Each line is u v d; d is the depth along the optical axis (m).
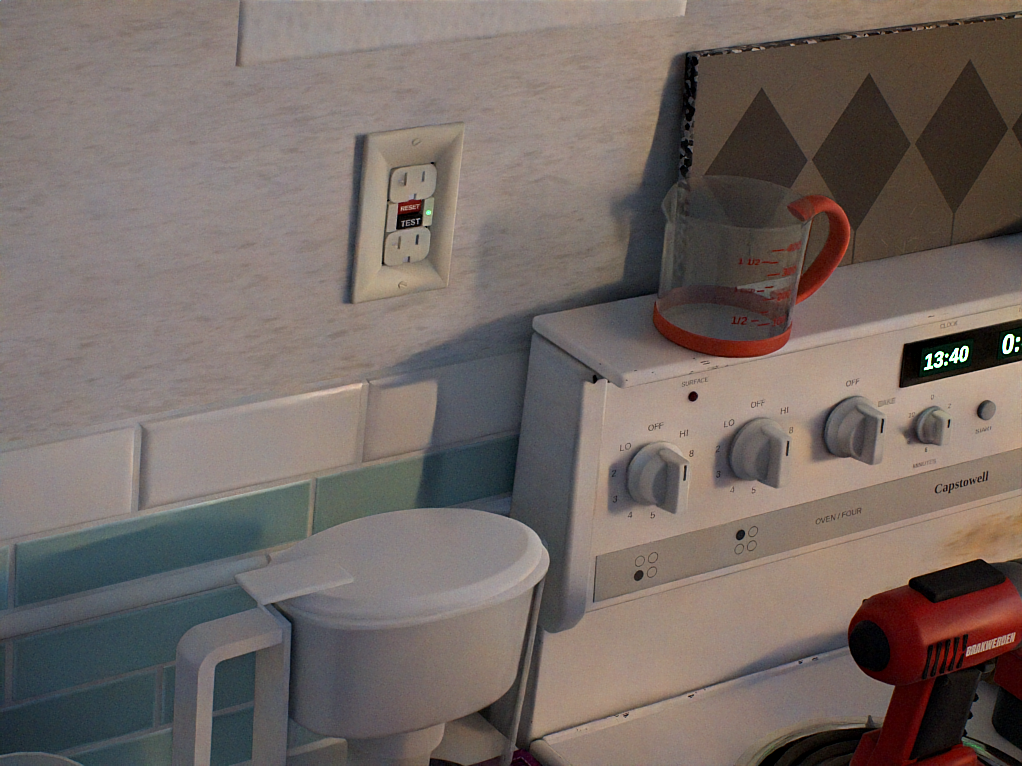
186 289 1.464
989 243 1.803
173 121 1.409
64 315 1.424
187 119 1.413
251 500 1.550
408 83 1.490
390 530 1.487
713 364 1.580
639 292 1.676
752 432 1.678
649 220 1.652
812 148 1.678
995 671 1.764
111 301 1.438
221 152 1.436
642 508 1.657
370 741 1.495
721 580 1.750
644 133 1.615
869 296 1.692
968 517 1.881
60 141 1.373
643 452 1.632
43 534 1.473
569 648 1.691
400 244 1.532
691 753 1.716
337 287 1.527
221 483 1.529
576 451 1.593
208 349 1.492
